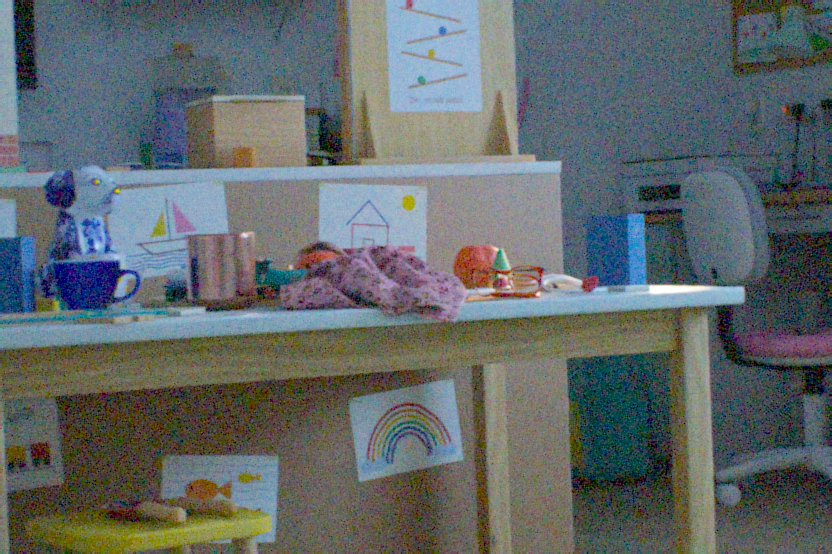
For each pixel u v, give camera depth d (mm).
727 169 4732
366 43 3690
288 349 2755
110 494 3385
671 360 3064
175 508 2643
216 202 3467
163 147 5247
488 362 2896
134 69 5387
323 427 3560
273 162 3596
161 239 3423
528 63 5932
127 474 3398
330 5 5644
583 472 5410
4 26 3326
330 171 3564
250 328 2674
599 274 3164
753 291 5464
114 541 2580
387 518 3618
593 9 6032
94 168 3219
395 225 3622
